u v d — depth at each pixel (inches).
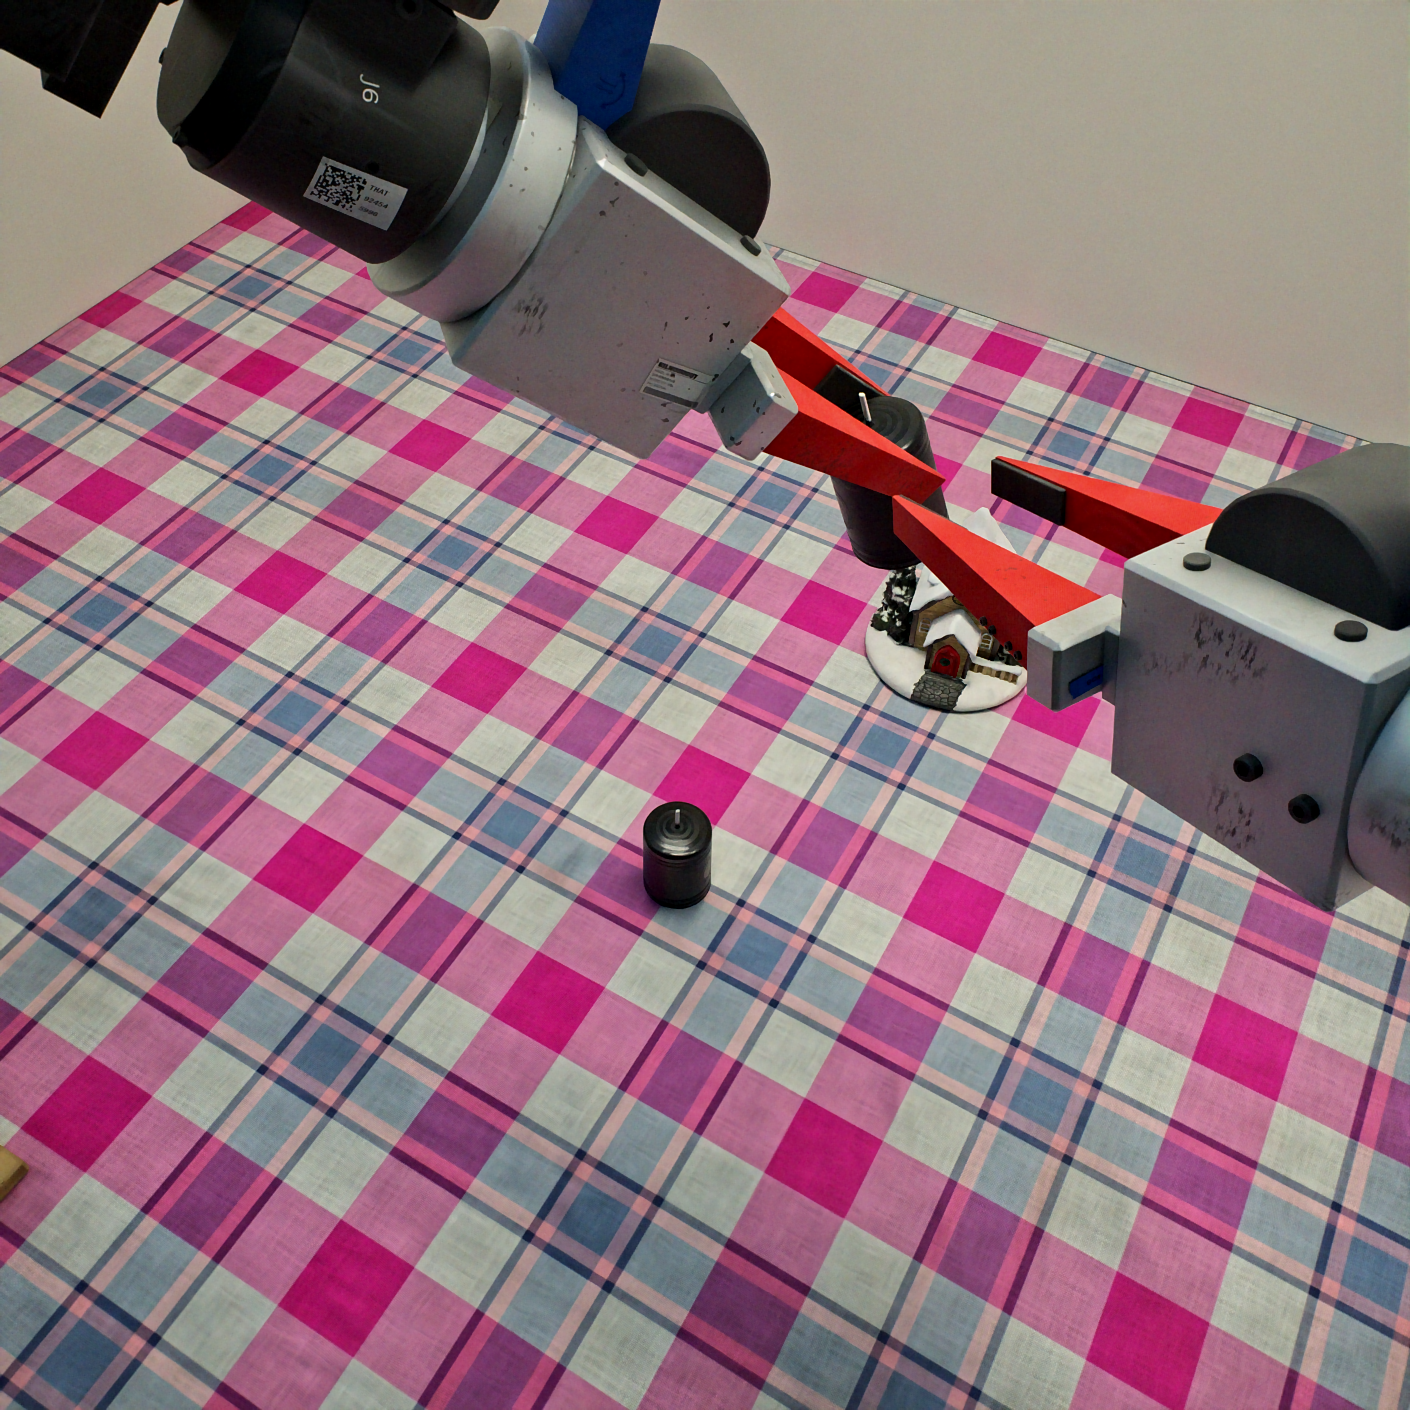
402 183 11.50
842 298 40.32
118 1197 23.15
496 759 29.18
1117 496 15.09
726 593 32.48
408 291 12.47
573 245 12.27
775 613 32.09
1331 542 10.74
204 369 37.57
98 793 28.43
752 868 27.54
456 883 27.18
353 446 35.64
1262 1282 22.61
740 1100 24.40
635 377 13.62
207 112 10.80
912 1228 23.03
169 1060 24.71
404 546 33.30
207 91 10.68
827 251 41.12
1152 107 33.34
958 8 34.10
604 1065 24.78
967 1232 23.01
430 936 26.41
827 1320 22.08
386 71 10.97
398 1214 23.03
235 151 10.98
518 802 28.47
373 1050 24.89
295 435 35.88
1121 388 37.79
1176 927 26.85
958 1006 25.66
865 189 38.98
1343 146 31.77
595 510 34.25
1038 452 35.99
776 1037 25.19
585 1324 21.97
